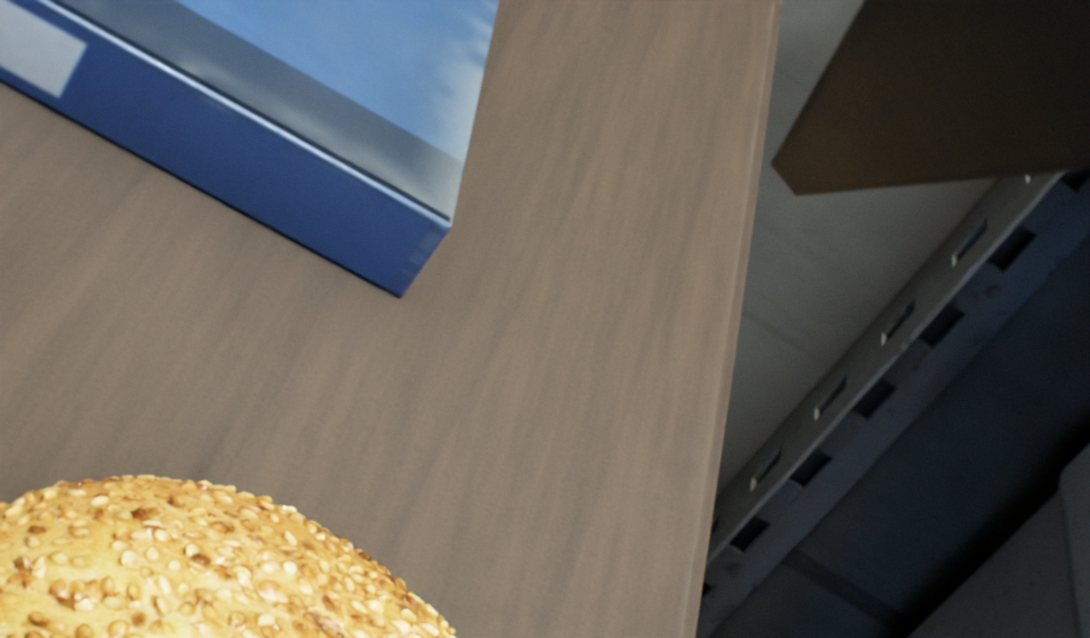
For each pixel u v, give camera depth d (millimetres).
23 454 230
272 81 291
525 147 356
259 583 185
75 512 185
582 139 371
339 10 319
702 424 321
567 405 303
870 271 665
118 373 250
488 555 266
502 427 289
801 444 667
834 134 61
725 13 461
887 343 645
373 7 327
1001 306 657
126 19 281
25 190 266
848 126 60
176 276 271
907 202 649
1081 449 690
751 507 677
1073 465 620
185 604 176
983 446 695
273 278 284
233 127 282
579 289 330
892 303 663
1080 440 688
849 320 676
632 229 356
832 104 60
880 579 734
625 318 332
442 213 291
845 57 57
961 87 51
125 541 181
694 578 289
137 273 267
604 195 360
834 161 63
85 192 273
